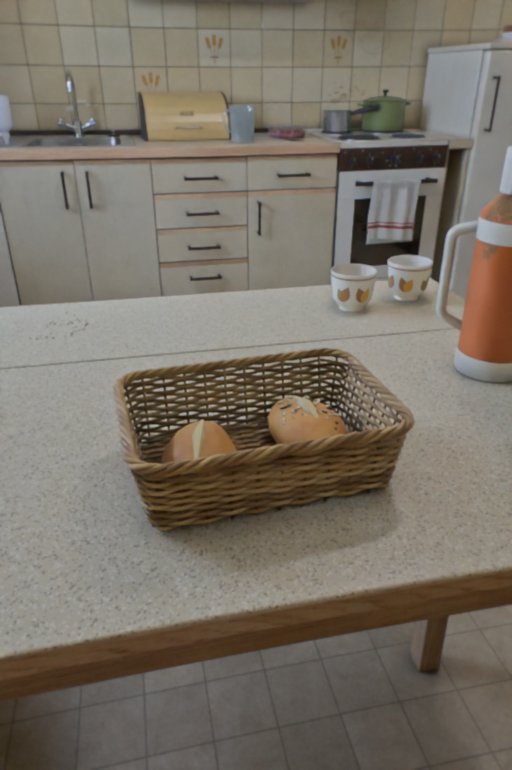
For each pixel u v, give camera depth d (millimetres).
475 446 672
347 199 2655
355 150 2572
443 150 2656
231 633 472
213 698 1213
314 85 2972
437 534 544
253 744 1132
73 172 2390
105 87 2785
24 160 2339
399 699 1212
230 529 549
